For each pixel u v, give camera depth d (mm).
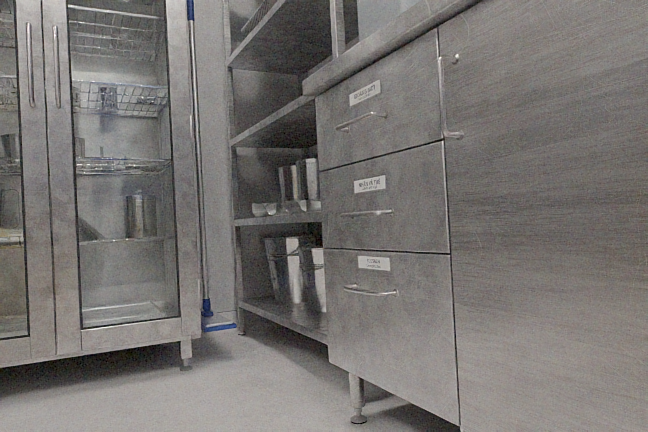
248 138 2228
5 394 1675
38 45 1612
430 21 859
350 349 1197
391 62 998
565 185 657
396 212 1004
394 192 1007
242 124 2571
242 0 2597
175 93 1802
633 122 574
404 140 970
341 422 1293
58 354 1605
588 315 635
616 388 605
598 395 627
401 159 981
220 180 2508
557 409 682
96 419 1404
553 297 680
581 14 627
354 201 1152
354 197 1151
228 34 2431
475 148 800
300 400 1470
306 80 1288
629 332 588
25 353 1564
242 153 2565
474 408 826
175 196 1789
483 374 804
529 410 725
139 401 1535
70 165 1640
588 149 626
